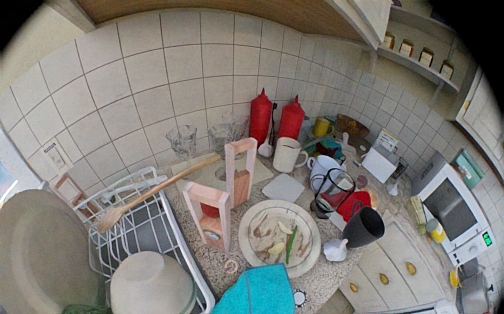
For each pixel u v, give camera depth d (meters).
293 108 0.380
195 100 0.382
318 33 0.256
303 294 0.253
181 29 0.191
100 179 0.366
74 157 0.260
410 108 0.384
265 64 0.377
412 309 0.327
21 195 0.063
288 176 0.456
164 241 0.318
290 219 0.361
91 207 0.326
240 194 0.358
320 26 0.195
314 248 0.299
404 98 0.386
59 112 0.155
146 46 0.187
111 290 0.135
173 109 0.367
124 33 0.129
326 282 0.268
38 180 0.190
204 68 0.313
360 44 0.186
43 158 0.180
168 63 0.254
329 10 0.098
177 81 0.308
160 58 0.232
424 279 0.283
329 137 0.349
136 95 0.274
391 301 0.469
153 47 0.199
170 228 0.340
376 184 0.480
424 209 0.310
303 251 0.307
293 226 0.349
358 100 0.685
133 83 0.244
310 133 0.701
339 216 0.374
